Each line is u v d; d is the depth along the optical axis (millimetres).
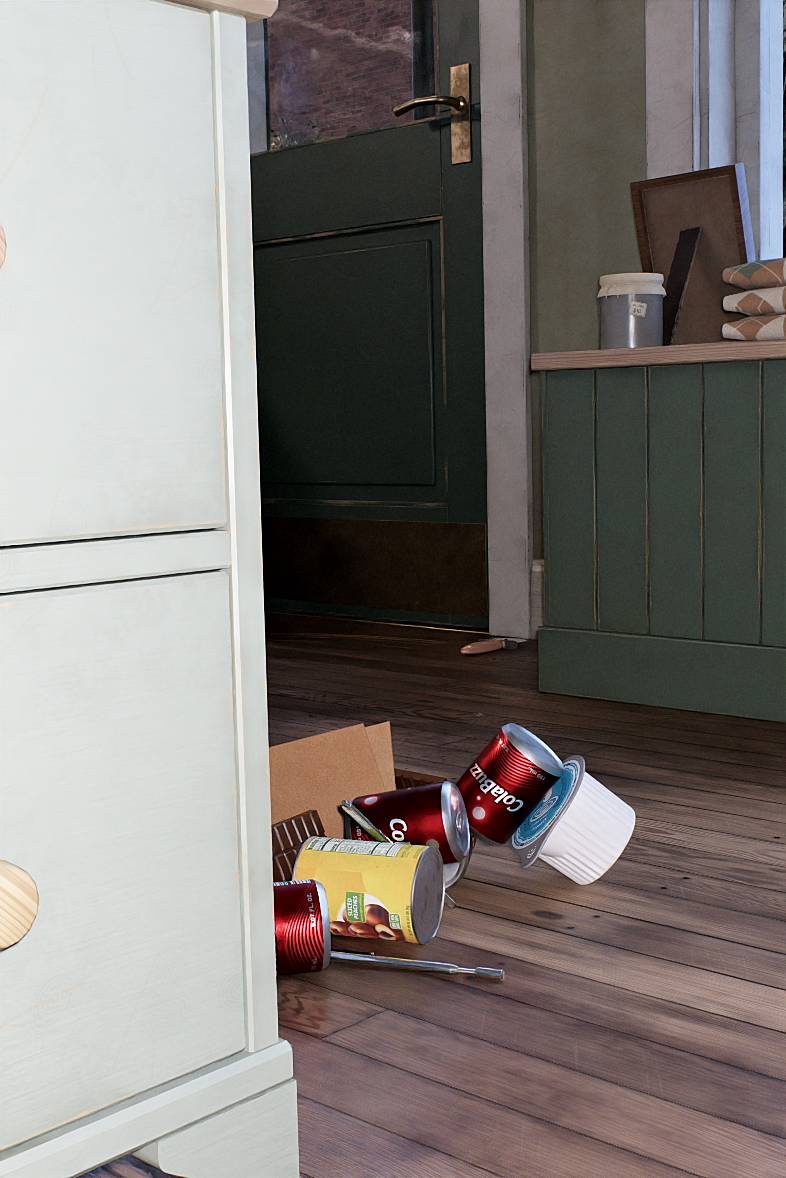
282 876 1261
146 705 691
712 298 2282
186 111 688
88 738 668
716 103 2494
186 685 708
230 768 731
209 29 695
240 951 743
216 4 692
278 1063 759
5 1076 646
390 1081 930
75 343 651
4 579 632
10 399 629
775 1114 872
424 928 1173
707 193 2231
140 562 684
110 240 661
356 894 1161
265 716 746
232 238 713
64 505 652
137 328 675
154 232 679
